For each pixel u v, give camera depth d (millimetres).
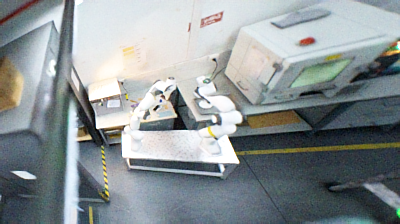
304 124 1938
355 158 1710
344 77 1329
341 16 1313
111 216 2429
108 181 2740
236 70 1890
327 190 1676
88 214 2591
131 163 2735
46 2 1827
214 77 2164
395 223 549
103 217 2470
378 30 1152
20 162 1541
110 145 3105
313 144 1905
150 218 2206
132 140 2201
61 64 749
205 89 1690
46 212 377
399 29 1103
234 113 1417
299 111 2030
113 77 2529
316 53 1245
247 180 1986
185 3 1659
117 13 1817
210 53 2027
